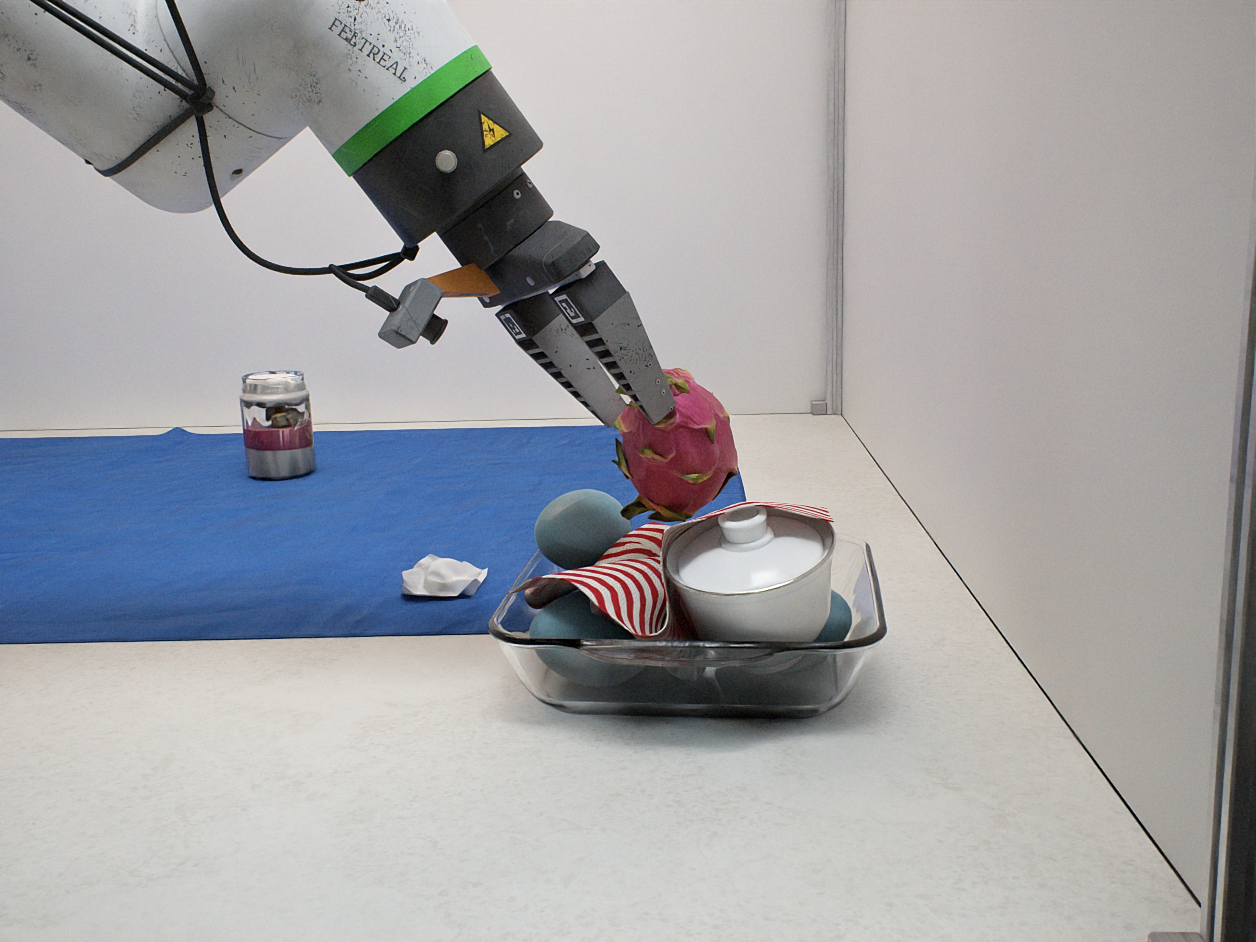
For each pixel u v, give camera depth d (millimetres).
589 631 772
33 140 1712
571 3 1653
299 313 1750
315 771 703
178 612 980
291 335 1757
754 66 1662
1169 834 586
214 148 733
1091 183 675
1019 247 818
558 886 580
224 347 1764
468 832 631
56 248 1742
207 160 715
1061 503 738
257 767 711
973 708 761
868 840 612
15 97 707
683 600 730
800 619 712
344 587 1030
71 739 757
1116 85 635
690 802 655
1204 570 539
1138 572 616
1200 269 537
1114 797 649
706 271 1721
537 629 781
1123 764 645
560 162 1696
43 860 619
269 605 986
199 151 733
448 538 1167
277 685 829
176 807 668
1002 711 756
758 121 1677
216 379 1774
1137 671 621
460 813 650
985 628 896
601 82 1672
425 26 689
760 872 587
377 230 1723
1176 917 544
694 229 1709
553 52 1666
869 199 1450
